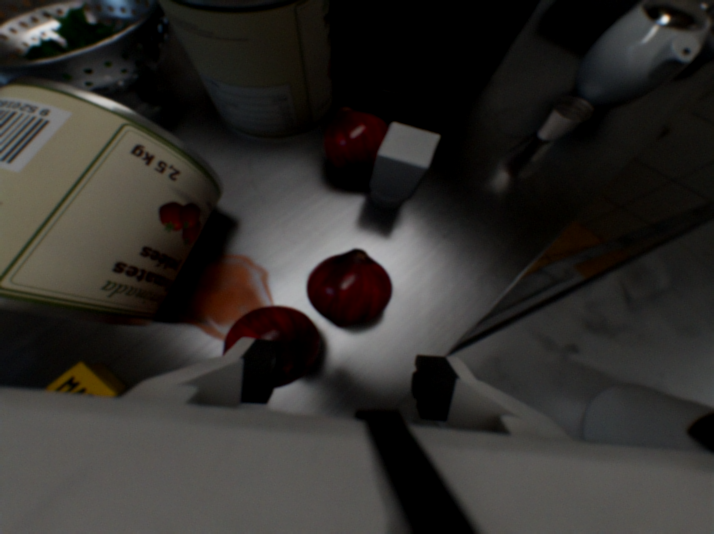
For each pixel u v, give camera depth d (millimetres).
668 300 376
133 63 274
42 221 153
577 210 333
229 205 318
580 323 360
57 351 255
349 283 213
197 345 261
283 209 319
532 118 387
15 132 158
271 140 354
